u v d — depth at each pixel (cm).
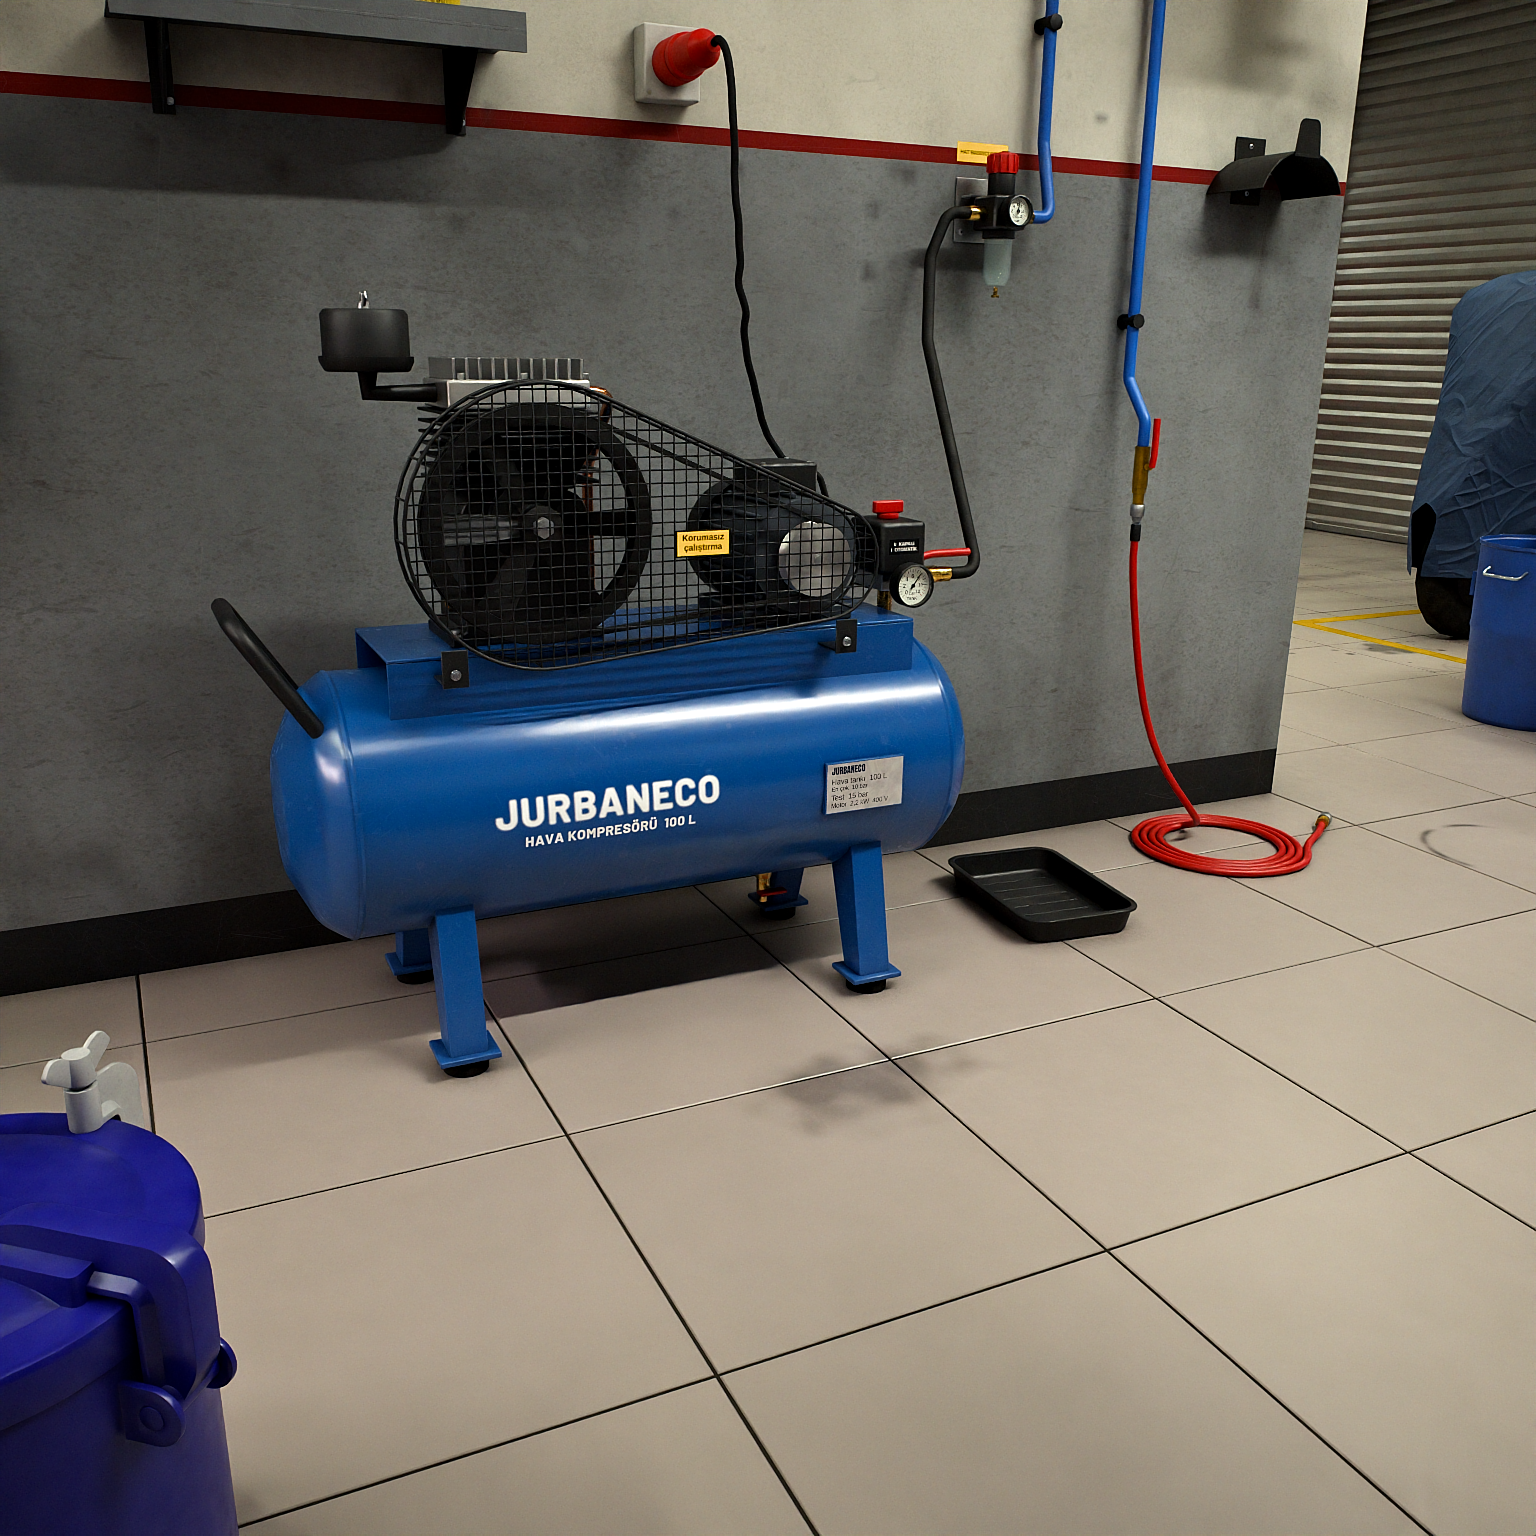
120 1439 79.4
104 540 189.2
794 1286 140.3
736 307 218.9
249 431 193.4
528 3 193.8
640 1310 136.5
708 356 219.1
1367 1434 121.7
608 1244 146.5
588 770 176.6
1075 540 259.4
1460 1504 114.3
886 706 195.5
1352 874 253.4
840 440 232.9
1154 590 270.8
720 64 207.5
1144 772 282.5
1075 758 273.7
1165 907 237.3
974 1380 127.7
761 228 217.1
